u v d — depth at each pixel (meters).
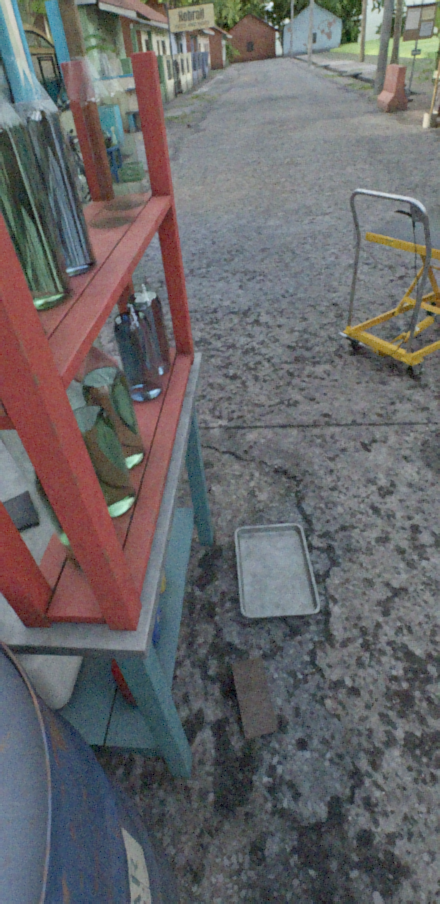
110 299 0.550
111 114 8.879
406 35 10.309
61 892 0.399
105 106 8.988
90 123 0.864
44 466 0.435
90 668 1.194
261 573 1.547
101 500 0.508
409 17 10.114
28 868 0.385
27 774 0.437
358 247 2.209
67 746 0.546
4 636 0.653
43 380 0.380
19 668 0.493
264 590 1.498
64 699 1.111
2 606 0.691
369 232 2.224
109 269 0.621
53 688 1.060
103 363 1.168
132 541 0.716
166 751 1.009
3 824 0.410
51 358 0.395
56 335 0.478
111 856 0.568
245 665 1.242
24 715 0.478
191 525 1.525
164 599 1.325
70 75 0.820
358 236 2.176
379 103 10.675
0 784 0.433
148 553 0.706
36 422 0.399
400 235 2.140
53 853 0.383
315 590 1.445
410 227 2.213
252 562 1.584
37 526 0.807
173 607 1.302
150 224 0.774
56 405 0.403
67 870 0.420
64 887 0.407
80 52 0.830
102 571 0.545
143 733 1.067
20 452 0.974
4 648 0.524
